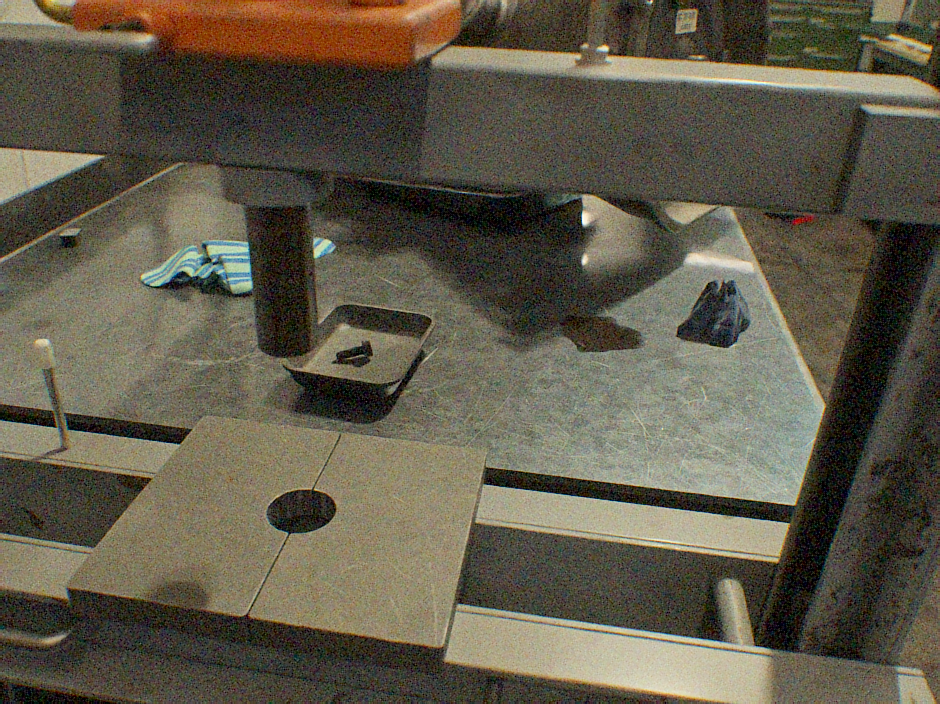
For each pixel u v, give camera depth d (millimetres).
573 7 983
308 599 478
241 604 472
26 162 1130
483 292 1049
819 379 2705
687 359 903
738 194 373
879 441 413
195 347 883
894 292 446
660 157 371
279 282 448
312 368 830
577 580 595
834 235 4078
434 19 359
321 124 390
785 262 3697
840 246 3930
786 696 457
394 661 461
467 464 607
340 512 551
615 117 366
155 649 577
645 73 359
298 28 326
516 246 1208
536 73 363
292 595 481
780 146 360
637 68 372
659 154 371
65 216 1211
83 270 1064
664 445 747
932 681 1592
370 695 553
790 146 359
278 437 629
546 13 1029
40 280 1029
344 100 382
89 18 338
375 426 757
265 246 439
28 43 394
